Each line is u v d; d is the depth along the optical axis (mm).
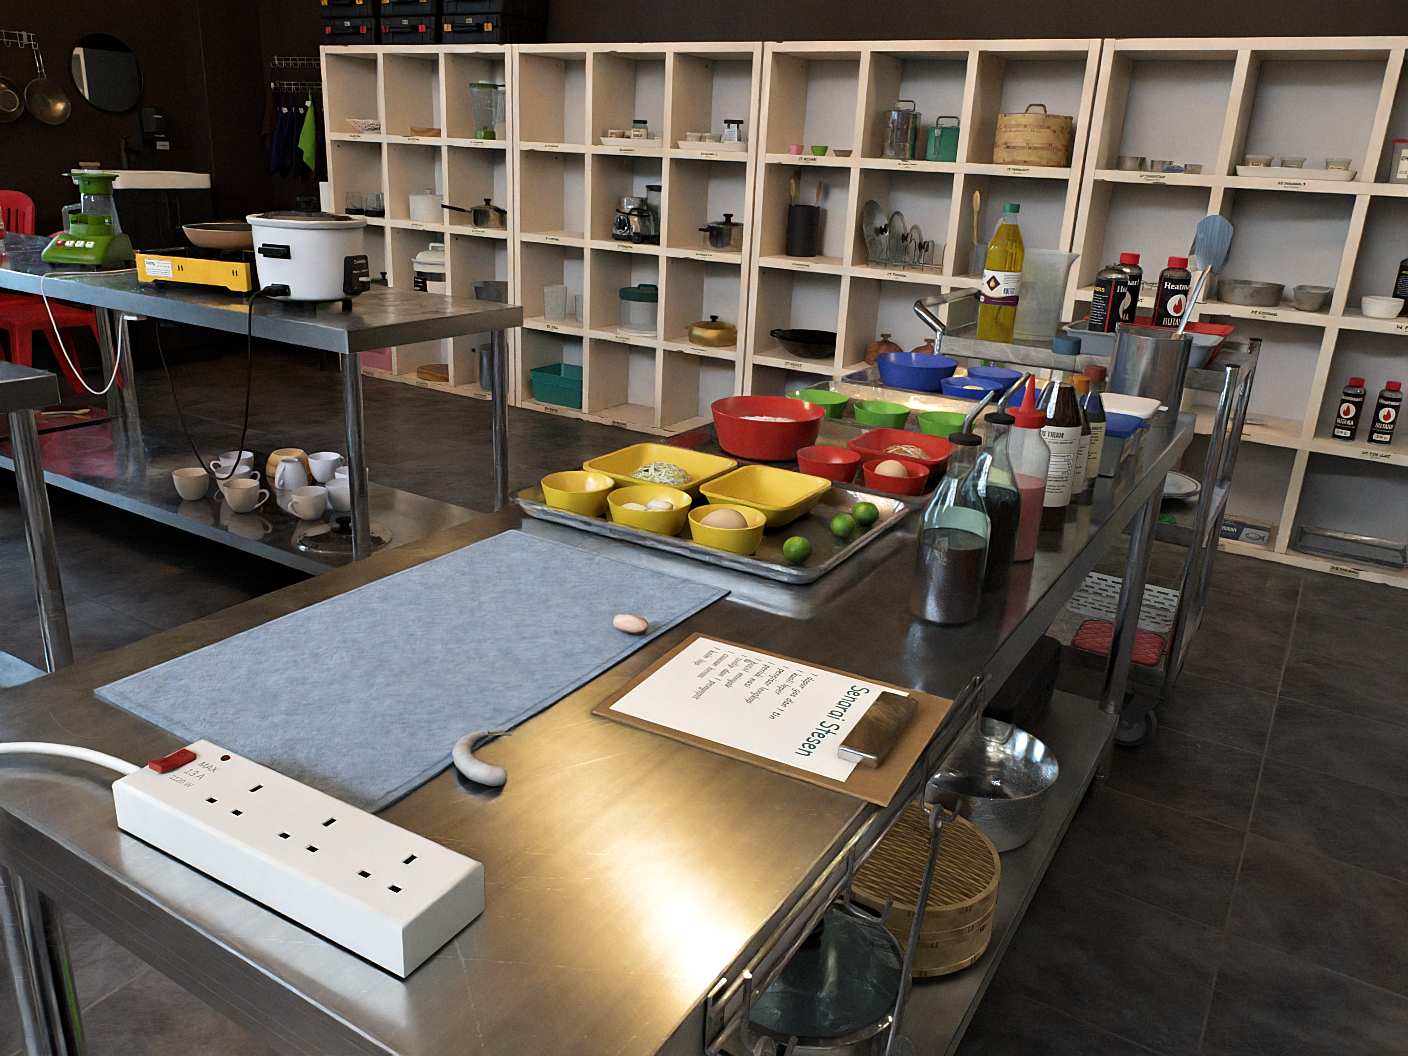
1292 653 2890
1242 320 3726
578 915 598
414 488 3891
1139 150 3761
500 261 5406
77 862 633
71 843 637
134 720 771
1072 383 1324
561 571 1072
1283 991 1683
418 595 999
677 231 4550
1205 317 3664
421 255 5311
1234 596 3265
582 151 4603
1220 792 2220
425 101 5335
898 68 4090
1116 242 3875
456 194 5104
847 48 3890
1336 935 1814
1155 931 1802
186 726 762
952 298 2531
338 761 728
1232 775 2285
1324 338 3337
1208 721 2507
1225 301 3506
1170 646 2241
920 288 4300
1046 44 3540
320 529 2816
